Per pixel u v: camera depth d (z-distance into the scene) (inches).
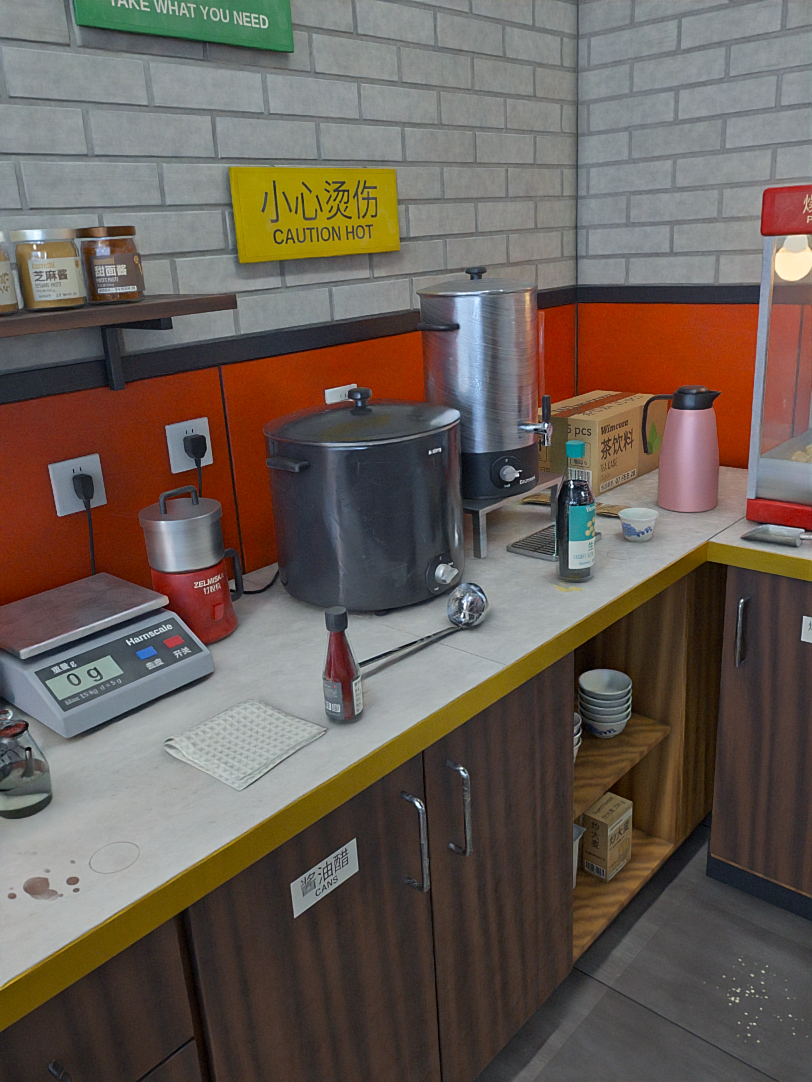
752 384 86.56
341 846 44.57
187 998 38.83
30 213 52.65
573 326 97.23
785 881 74.09
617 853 76.23
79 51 53.10
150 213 58.22
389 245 73.52
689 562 67.82
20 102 51.15
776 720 70.64
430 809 49.68
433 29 73.99
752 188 81.65
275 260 65.34
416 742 46.39
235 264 63.70
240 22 59.71
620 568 65.21
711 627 77.39
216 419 64.83
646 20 83.87
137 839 38.55
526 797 57.33
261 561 70.35
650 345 92.47
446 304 65.79
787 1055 64.68
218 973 39.82
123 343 58.45
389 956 49.26
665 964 73.19
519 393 67.93
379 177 71.38
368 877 46.62
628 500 80.84
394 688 50.00
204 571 55.57
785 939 74.96
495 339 65.87
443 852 51.39
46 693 46.56
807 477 68.98
